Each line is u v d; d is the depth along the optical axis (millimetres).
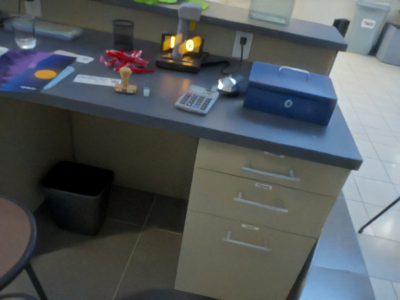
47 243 1550
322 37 1233
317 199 996
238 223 1099
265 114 1005
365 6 5042
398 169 2630
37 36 1236
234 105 1023
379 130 3171
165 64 1163
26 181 1445
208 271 1262
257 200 1032
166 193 1932
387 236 1969
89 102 890
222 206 1067
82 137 1788
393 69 5078
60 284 1396
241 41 1310
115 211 1782
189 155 1756
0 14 1380
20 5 1393
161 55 1196
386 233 1989
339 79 4236
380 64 5189
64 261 1488
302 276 1273
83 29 1388
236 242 1090
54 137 1610
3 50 1068
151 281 1478
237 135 881
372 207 2175
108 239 1626
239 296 1322
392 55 5178
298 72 1095
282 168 951
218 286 1305
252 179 991
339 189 964
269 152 898
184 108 938
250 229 1106
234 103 1035
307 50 1334
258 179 985
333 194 977
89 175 1607
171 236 1702
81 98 900
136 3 1234
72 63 1080
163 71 1154
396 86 4397
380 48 5382
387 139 3039
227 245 1166
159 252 1611
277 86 965
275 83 979
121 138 1756
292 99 978
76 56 1133
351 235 1927
